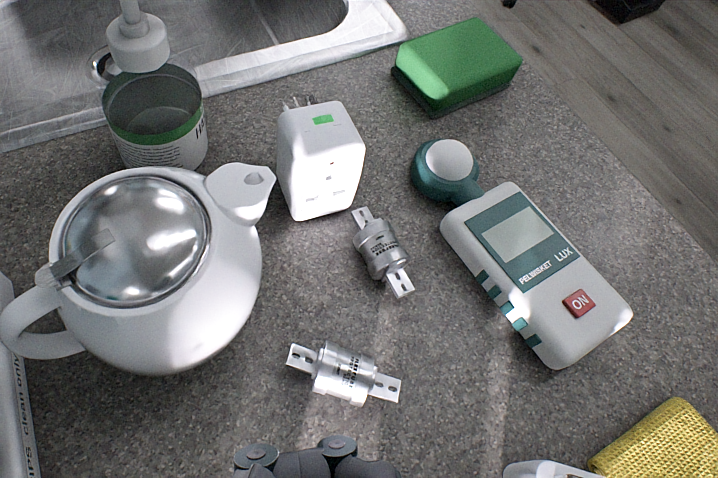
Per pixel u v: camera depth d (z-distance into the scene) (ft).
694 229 4.897
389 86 1.444
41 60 2.100
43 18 2.244
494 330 1.063
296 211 1.116
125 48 0.894
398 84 1.451
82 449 0.882
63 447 0.881
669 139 5.546
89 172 1.201
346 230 1.169
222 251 0.740
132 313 0.669
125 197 0.730
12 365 0.883
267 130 1.317
